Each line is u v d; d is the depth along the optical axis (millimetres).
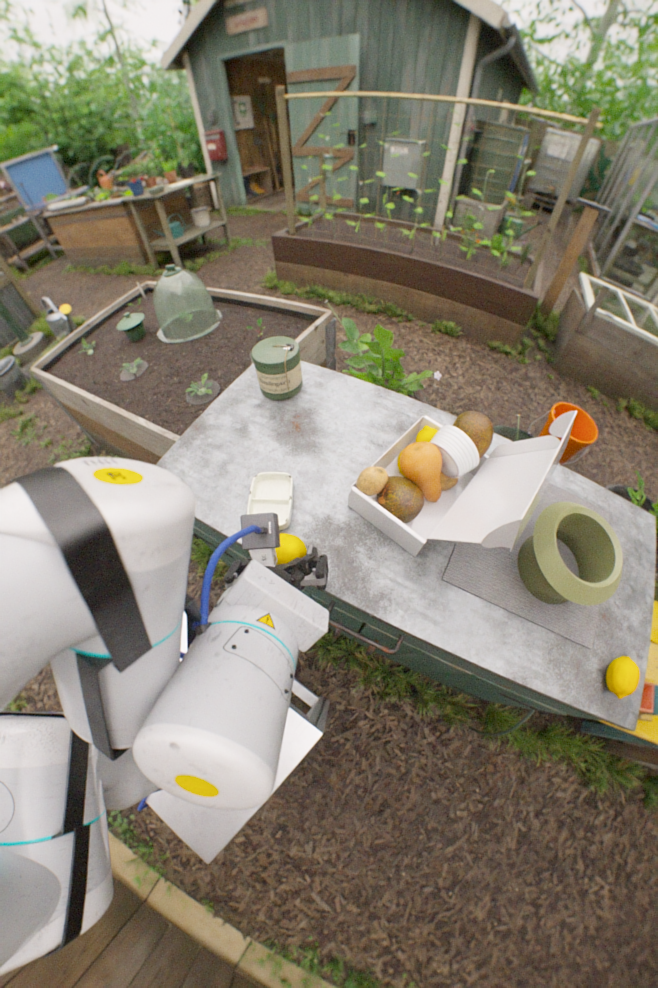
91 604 124
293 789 894
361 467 604
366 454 618
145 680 176
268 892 716
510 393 1753
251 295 1220
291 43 1848
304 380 721
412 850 783
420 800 866
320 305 2203
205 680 190
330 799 880
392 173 2638
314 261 2057
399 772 920
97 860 178
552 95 3503
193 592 1228
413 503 488
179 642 208
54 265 3510
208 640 233
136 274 2779
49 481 124
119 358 1142
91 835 185
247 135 3442
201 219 2580
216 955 596
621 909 596
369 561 520
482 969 560
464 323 1950
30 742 186
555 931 595
